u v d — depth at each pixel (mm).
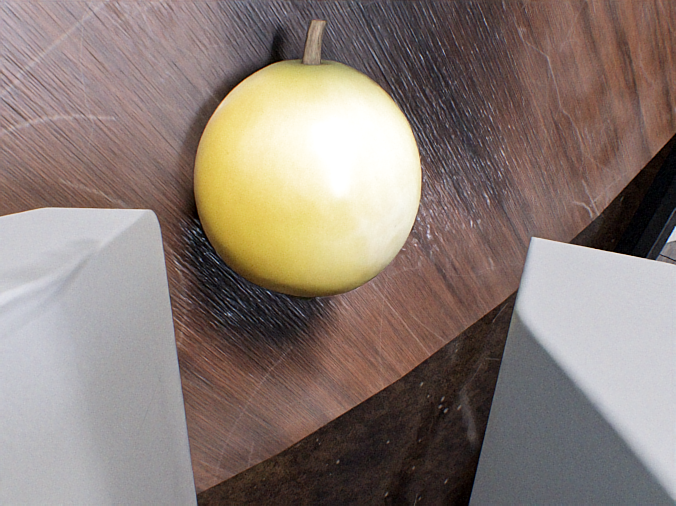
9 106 105
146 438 60
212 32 117
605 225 1759
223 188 98
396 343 180
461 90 152
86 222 53
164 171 124
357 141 95
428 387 1674
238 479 1462
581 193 193
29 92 106
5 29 100
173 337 71
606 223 1758
